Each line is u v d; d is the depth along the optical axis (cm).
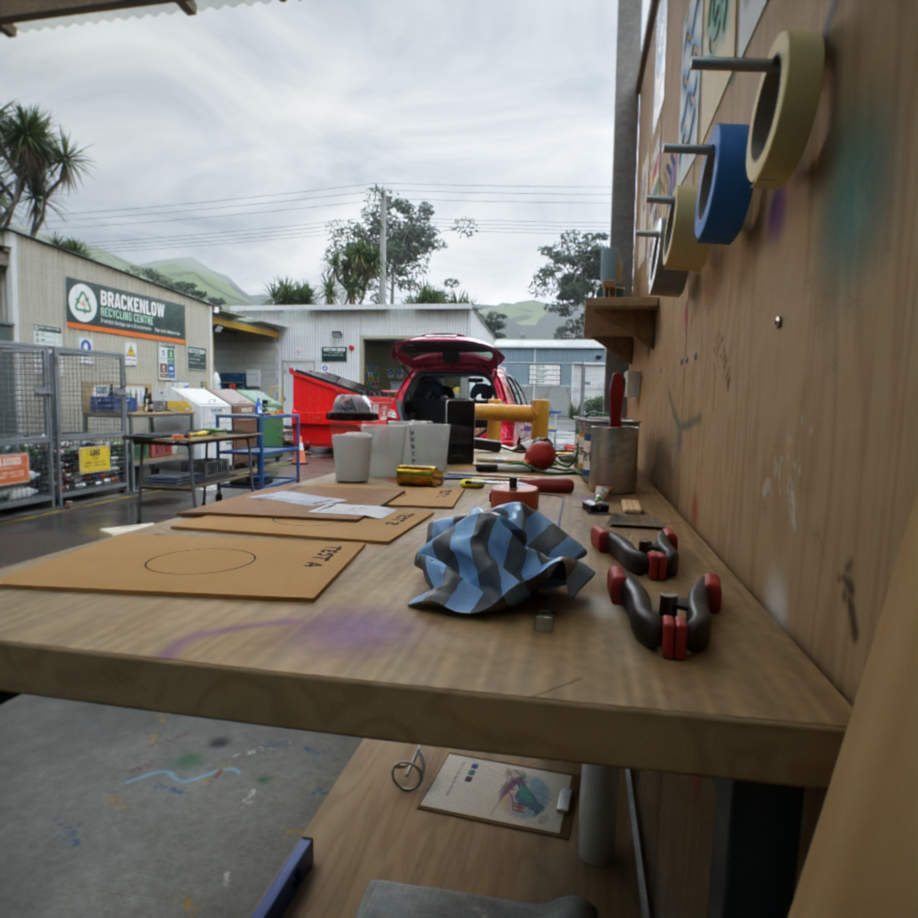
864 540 36.7
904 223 33.1
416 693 36.3
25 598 50.0
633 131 214.4
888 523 33.9
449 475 139.1
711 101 86.2
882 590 34.2
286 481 677.6
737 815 36.7
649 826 121.9
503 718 35.5
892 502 33.5
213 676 38.6
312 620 46.8
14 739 192.8
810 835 42.5
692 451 93.4
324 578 56.4
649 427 151.2
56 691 40.9
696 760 33.8
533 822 130.2
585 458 130.8
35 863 141.5
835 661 39.9
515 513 57.3
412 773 147.4
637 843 153.6
